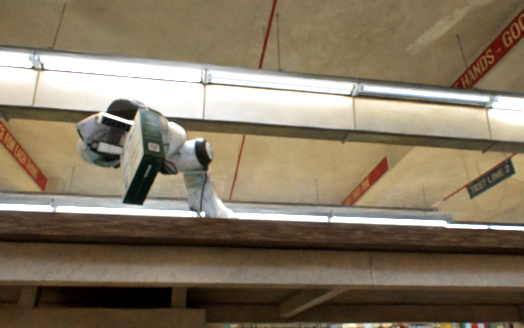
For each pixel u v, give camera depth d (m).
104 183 6.923
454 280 0.649
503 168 4.491
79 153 1.033
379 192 6.560
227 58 4.107
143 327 0.814
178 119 4.291
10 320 0.782
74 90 3.039
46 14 3.556
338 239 0.606
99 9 3.514
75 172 6.507
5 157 5.262
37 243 0.574
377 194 6.639
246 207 3.553
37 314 0.794
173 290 0.859
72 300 1.129
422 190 7.422
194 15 3.590
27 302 0.805
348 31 3.792
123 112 1.038
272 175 6.723
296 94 3.331
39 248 0.571
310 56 4.098
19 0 3.415
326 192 7.443
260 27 3.731
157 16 3.594
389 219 3.684
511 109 3.636
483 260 0.673
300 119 3.271
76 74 3.078
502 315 1.350
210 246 0.619
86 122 0.940
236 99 3.231
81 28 3.710
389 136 4.654
